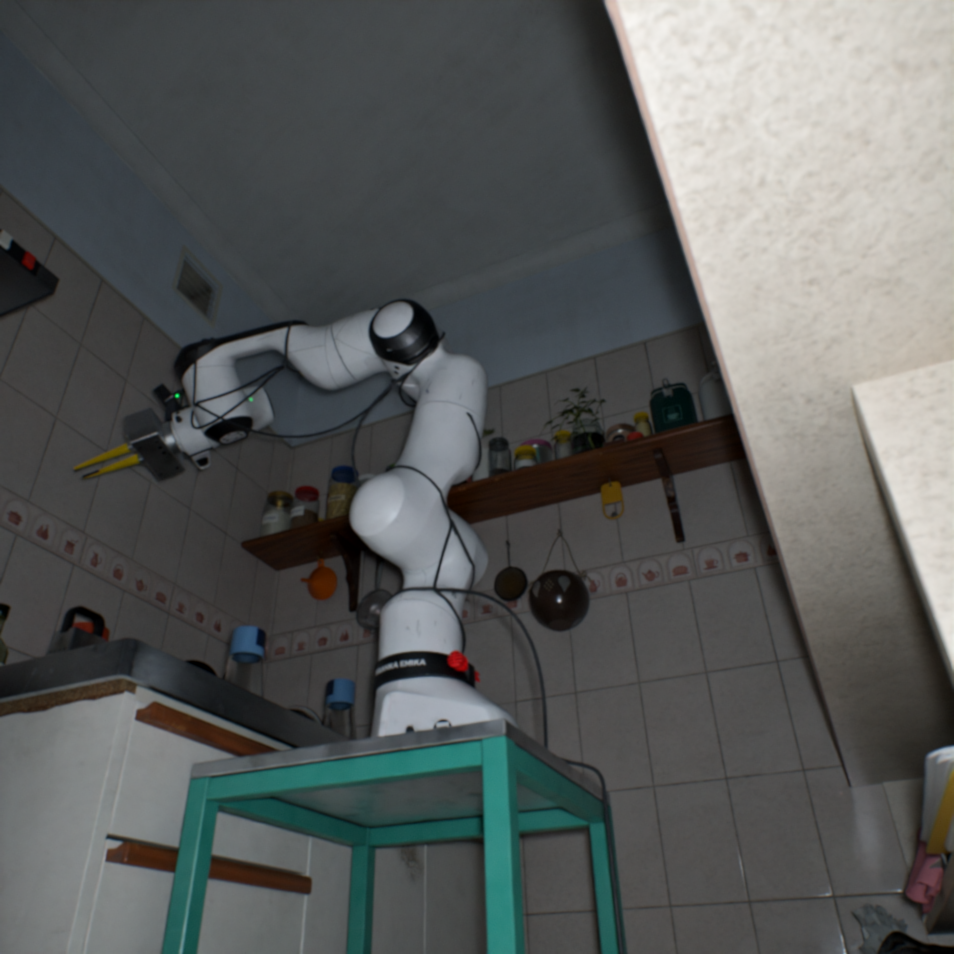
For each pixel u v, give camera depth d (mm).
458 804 1016
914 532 467
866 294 460
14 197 1889
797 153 382
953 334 490
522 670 1976
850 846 1513
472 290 2757
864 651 941
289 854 1095
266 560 2430
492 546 2198
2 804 897
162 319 2285
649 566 1972
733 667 1767
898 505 478
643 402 2226
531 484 2096
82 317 1998
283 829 1096
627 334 2376
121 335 2112
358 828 1113
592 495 2144
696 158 384
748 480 1976
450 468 1135
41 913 800
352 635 2245
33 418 1786
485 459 2199
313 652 2273
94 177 2167
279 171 2396
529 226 2581
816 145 379
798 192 401
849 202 407
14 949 792
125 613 1894
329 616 2315
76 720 914
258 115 2244
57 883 810
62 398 1877
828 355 504
